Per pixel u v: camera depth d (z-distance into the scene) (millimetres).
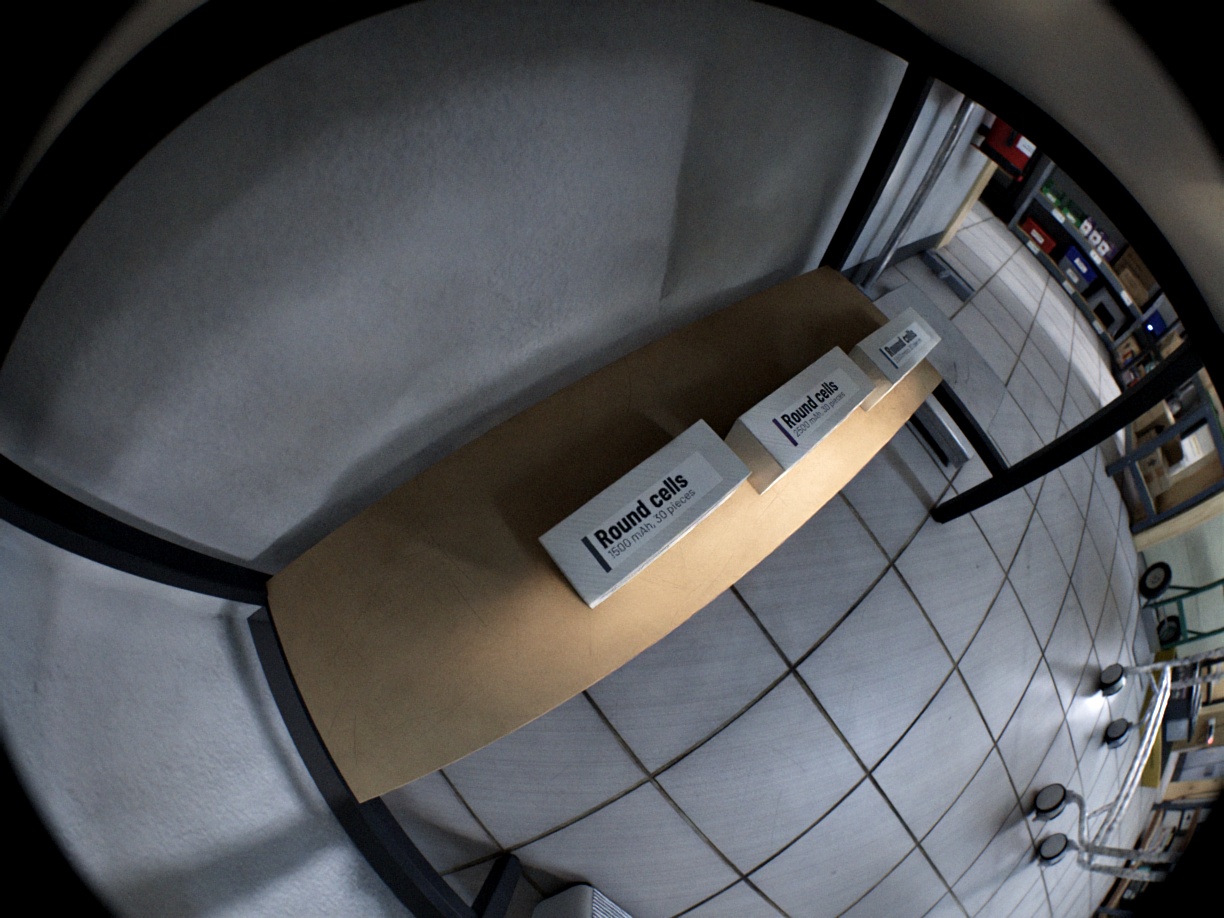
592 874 428
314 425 333
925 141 481
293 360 262
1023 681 533
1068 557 656
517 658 364
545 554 408
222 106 70
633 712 555
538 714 343
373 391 359
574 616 384
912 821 435
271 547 407
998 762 457
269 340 229
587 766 515
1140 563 628
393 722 324
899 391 516
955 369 771
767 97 293
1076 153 126
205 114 64
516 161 252
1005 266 1260
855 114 358
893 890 359
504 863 398
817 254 693
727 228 480
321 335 267
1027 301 1153
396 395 387
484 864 421
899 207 699
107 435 130
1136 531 653
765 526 427
